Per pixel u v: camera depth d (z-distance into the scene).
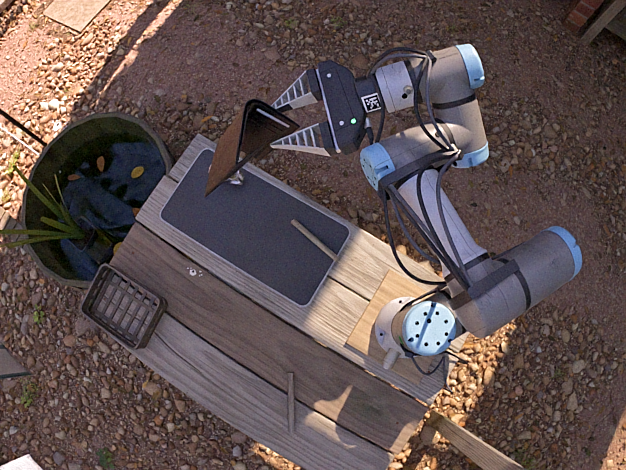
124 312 0.844
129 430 1.492
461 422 1.494
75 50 1.912
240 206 0.895
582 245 1.643
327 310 0.850
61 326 1.586
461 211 1.678
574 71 1.862
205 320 0.845
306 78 0.561
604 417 1.459
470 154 0.513
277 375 0.821
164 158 1.318
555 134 1.765
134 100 1.807
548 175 1.727
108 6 1.959
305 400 0.809
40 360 1.549
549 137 1.772
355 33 1.899
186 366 0.823
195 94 1.807
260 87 1.808
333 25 1.883
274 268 0.866
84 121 1.359
